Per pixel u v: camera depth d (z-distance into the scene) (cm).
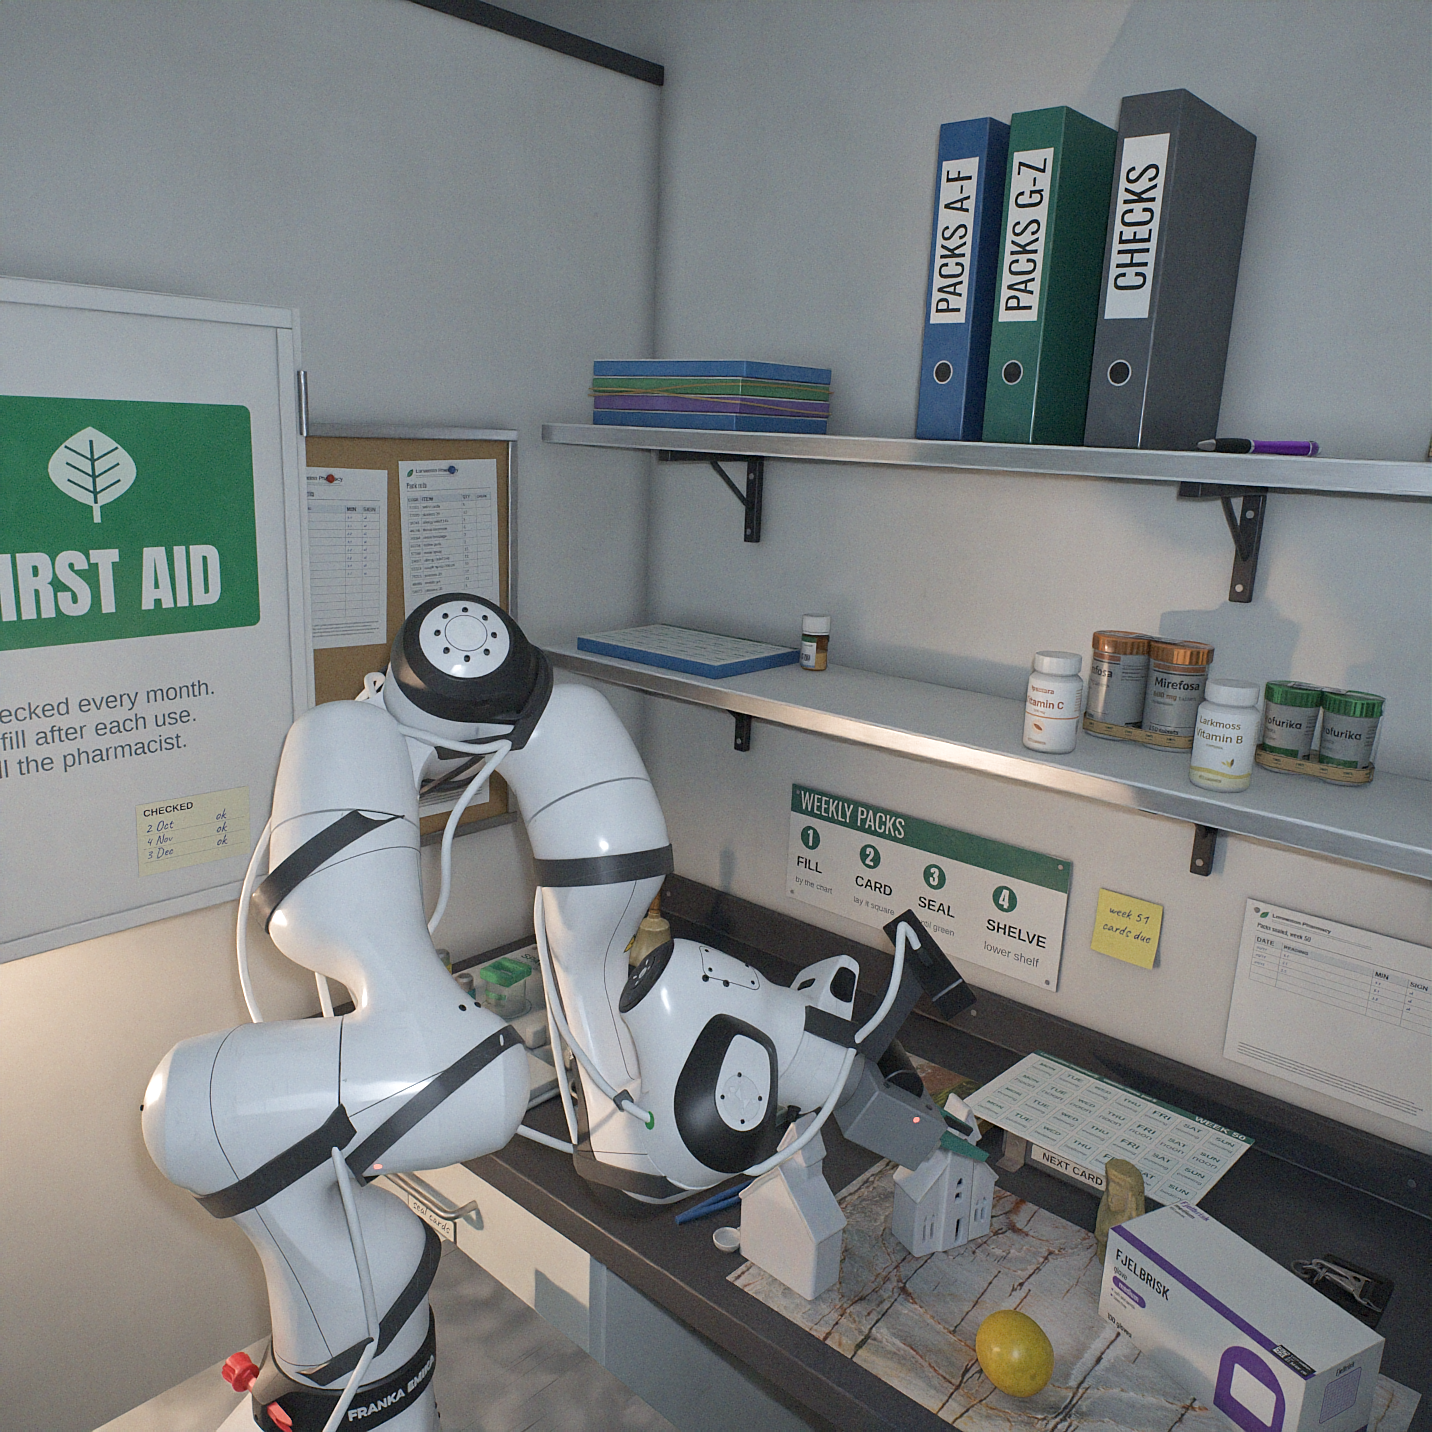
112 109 115.0
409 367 144.5
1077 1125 124.5
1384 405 113.3
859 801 161.6
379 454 142.1
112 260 117.5
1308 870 124.3
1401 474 92.4
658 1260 109.4
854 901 164.1
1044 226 110.5
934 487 146.8
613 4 169.3
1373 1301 106.7
